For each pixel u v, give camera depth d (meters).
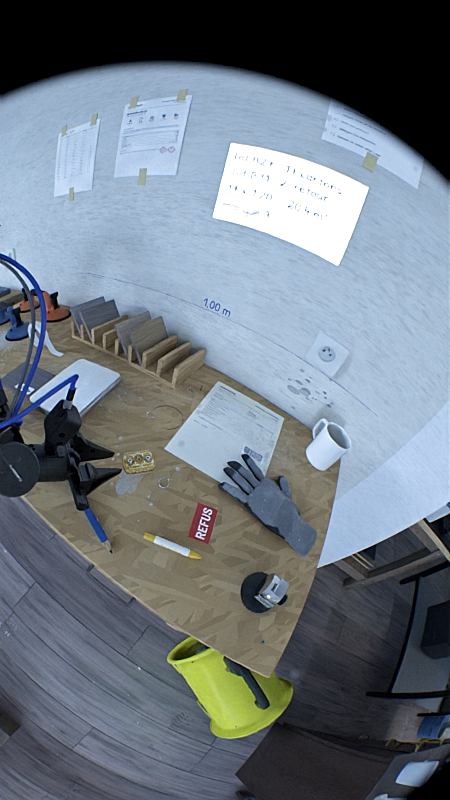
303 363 0.506
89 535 0.381
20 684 0.735
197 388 0.612
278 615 0.347
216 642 0.317
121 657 0.909
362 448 0.532
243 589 0.362
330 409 0.535
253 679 0.559
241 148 0.176
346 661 0.930
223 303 0.521
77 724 0.682
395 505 0.541
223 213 0.339
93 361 0.618
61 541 1.156
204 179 0.282
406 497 0.498
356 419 0.499
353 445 0.547
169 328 0.667
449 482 0.360
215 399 0.599
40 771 0.455
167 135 0.191
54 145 0.236
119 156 0.273
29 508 1.214
